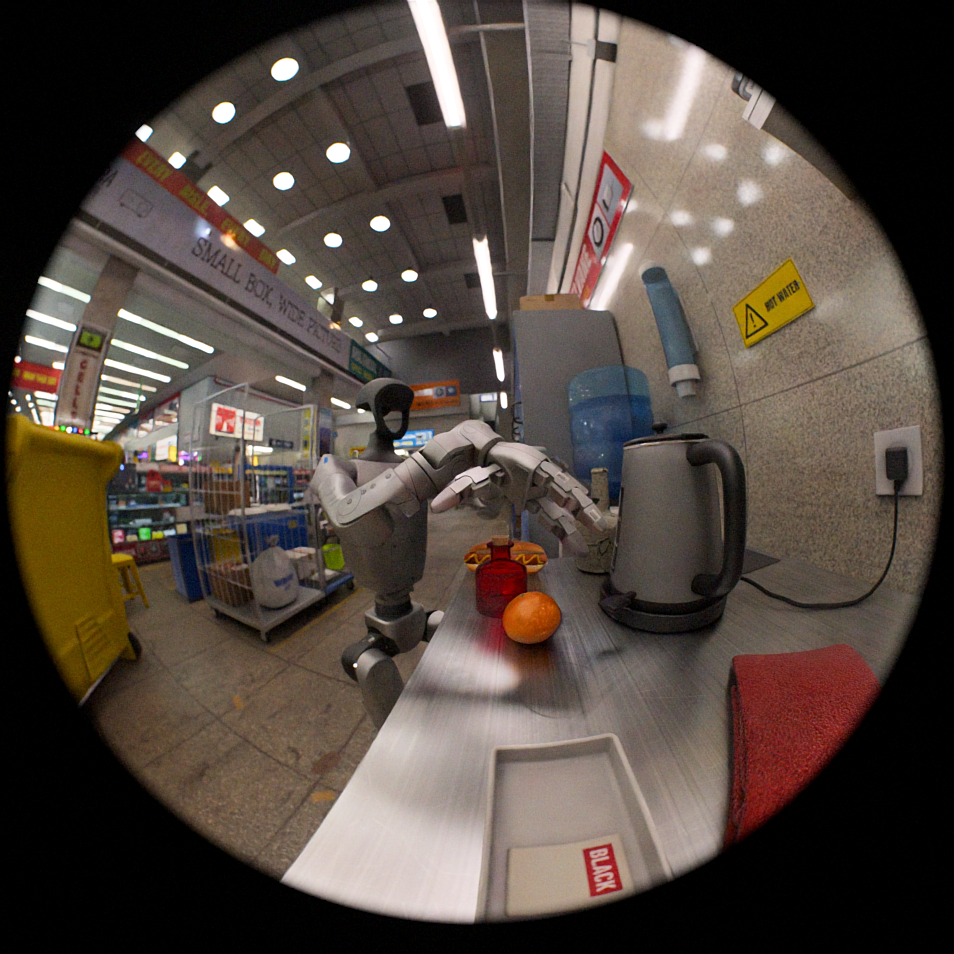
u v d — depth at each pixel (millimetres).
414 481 323
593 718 124
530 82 430
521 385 1050
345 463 463
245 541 1173
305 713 704
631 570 261
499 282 9724
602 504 442
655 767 64
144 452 2684
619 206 648
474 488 316
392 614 531
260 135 1824
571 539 297
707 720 81
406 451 13561
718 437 485
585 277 1250
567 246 1274
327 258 7119
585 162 731
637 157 406
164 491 2033
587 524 259
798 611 126
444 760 99
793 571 201
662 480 247
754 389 347
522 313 1068
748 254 249
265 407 9228
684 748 68
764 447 335
